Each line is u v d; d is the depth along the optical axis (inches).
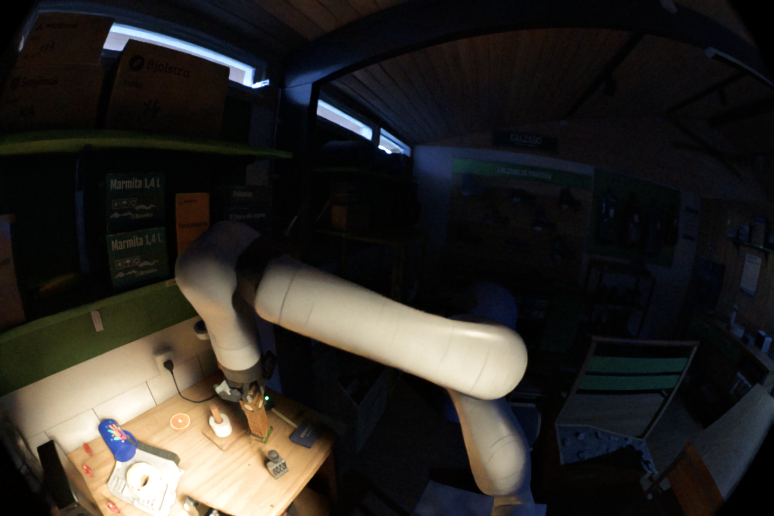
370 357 9.45
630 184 84.03
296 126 38.84
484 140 108.53
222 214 24.57
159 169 23.27
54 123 5.75
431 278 128.53
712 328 38.93
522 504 11.00
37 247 9.08
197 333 12.71
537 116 89.63
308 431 25.91
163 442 17.69
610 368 42.76
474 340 9.26
